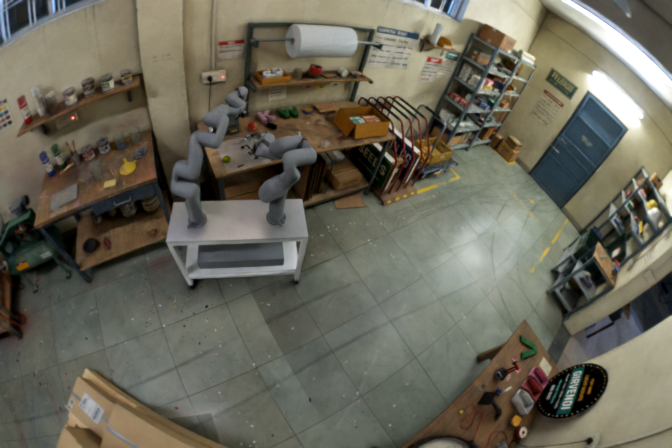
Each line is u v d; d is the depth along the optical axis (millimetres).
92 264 1607
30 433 674
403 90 3010
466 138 4105
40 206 1102
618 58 2114
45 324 1316
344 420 1629
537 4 2574
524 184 4225
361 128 2194
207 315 1876
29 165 1136
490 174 4049
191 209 1429
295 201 1843
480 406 1378
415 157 2921
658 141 2008
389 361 1970
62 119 1142
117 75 1266
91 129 1398
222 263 1859
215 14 1360
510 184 4055
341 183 2666
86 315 1535
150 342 1618
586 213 3662
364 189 3081
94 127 1406
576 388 1191
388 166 2777
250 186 2320
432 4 3866
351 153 3366
